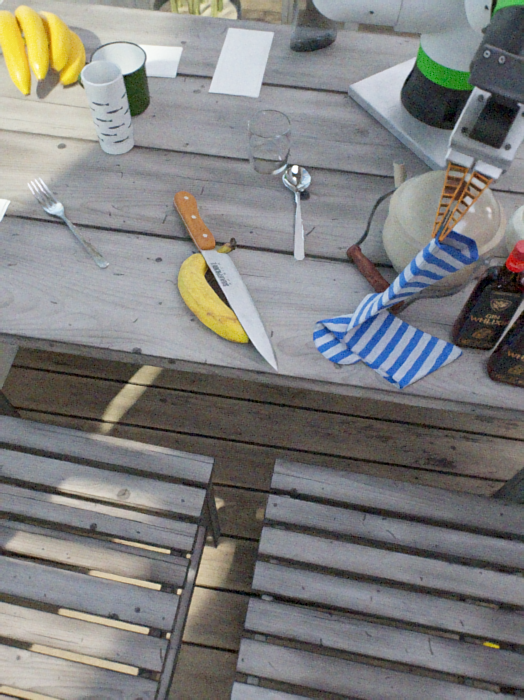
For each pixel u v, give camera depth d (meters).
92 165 0.948
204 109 1.019
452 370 0.763
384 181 0.933
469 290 0.827
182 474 1.005
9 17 0.997
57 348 0.797
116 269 0.843
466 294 0.824
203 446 1.520
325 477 1.003
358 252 0.834
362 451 1.515
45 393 1.593
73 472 1.004
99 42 1.111
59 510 0.972
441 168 0.926
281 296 0.820
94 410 1.569
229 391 1.599
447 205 0.635
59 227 0.882
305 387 0.774
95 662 1.271
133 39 1.116
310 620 0.891
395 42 1.115
